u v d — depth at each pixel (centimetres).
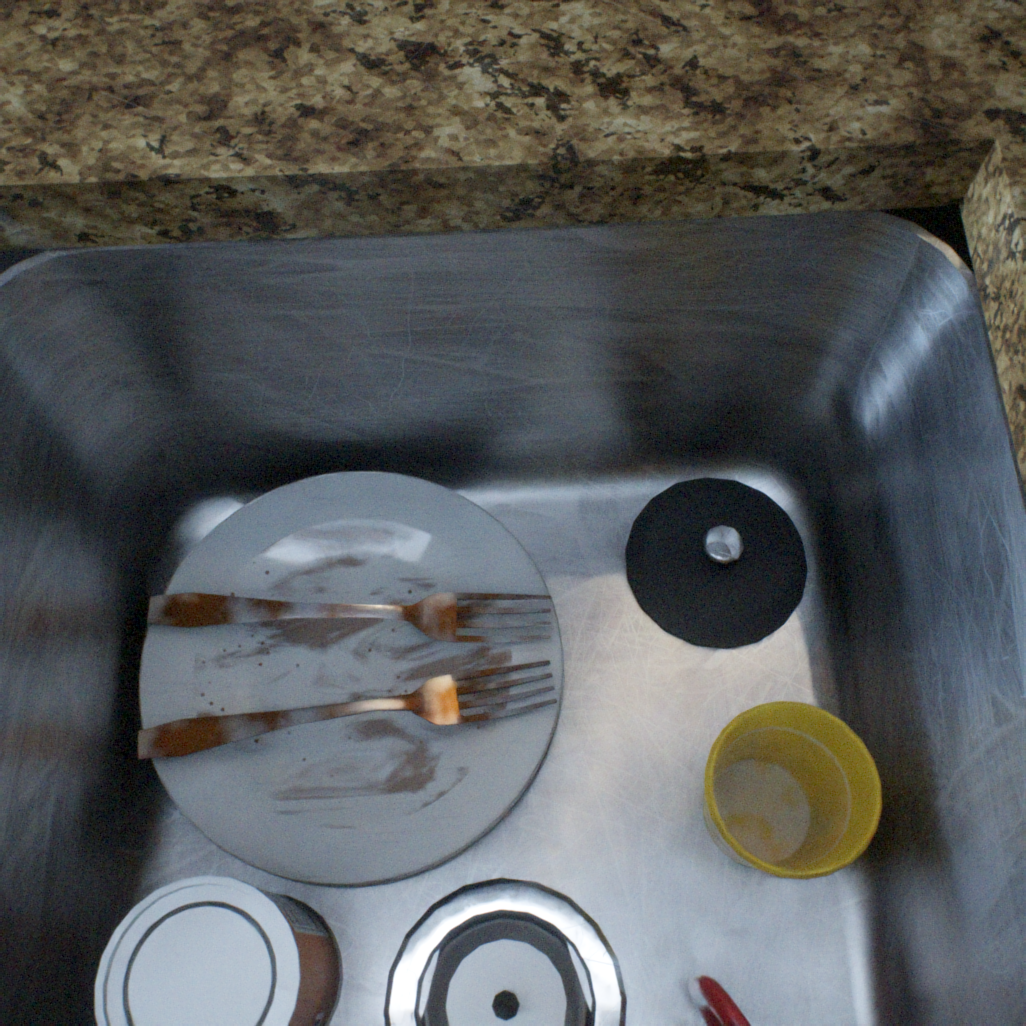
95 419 52.6
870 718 55.1
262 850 53.0
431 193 42.5
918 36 43.0
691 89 42.3
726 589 60.0
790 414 57.7
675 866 55.8
